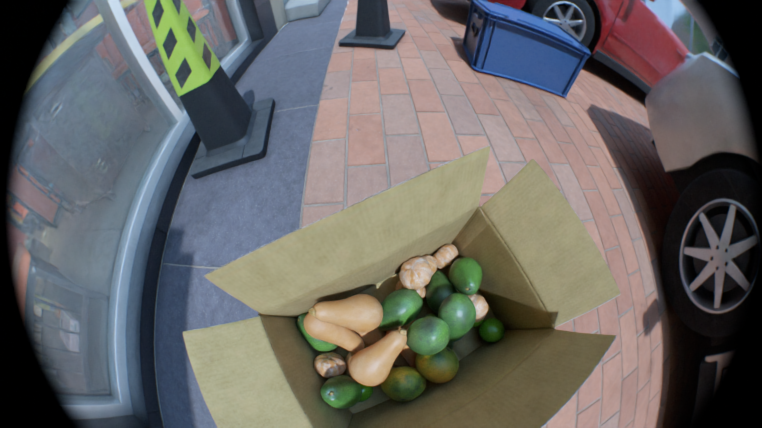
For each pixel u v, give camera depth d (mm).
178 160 582
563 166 640
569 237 234
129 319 318
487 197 576
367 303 333
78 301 246
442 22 1304
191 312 416
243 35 1001
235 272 199
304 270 248
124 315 313
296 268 239
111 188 559
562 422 273
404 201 250
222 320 418
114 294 306
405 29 1172
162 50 285
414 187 243
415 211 272
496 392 200
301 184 595
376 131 685
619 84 1274
